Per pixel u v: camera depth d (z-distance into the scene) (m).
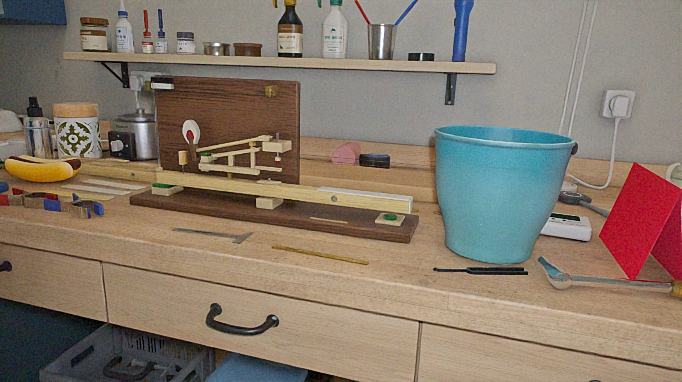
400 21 1.072
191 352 1.478
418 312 0.538
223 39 1.286
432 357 0.603
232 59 1.151
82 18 1.285
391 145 1.195
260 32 1.248
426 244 0.663
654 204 0.570
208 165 0.783
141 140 1.141
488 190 0.553
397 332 0.610
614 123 1.044
